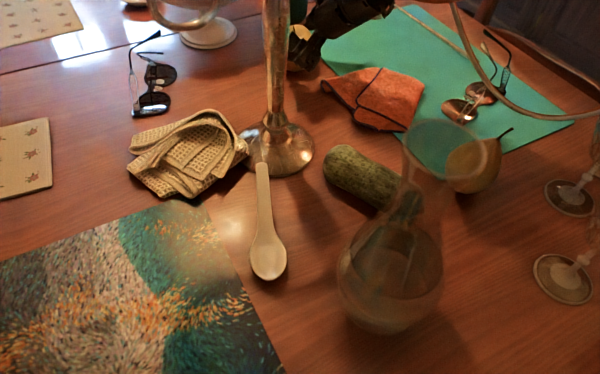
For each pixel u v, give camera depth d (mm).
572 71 887
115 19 834
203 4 656
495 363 433
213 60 755
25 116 646
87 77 713
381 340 444
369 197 532
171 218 534
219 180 577
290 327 450
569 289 489
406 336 448
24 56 745
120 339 435
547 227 545
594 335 455
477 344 445
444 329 454
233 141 576
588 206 570
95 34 797
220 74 729
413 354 436
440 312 466
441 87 723
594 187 592
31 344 428
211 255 502
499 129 659
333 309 465
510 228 542
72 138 619
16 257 491
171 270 487
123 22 828
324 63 760
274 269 486
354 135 643
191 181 545
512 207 564
